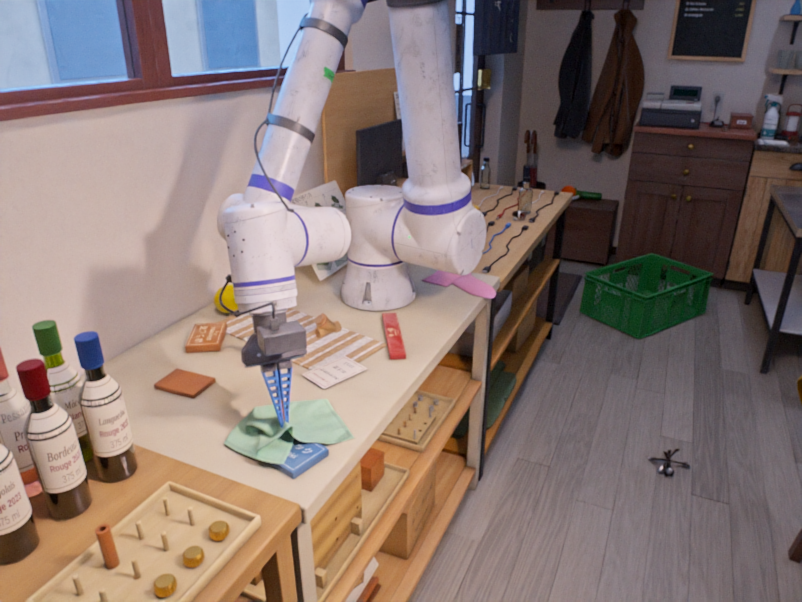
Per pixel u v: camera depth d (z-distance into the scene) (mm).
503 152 3964
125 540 798
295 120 1103
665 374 2757
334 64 1138
